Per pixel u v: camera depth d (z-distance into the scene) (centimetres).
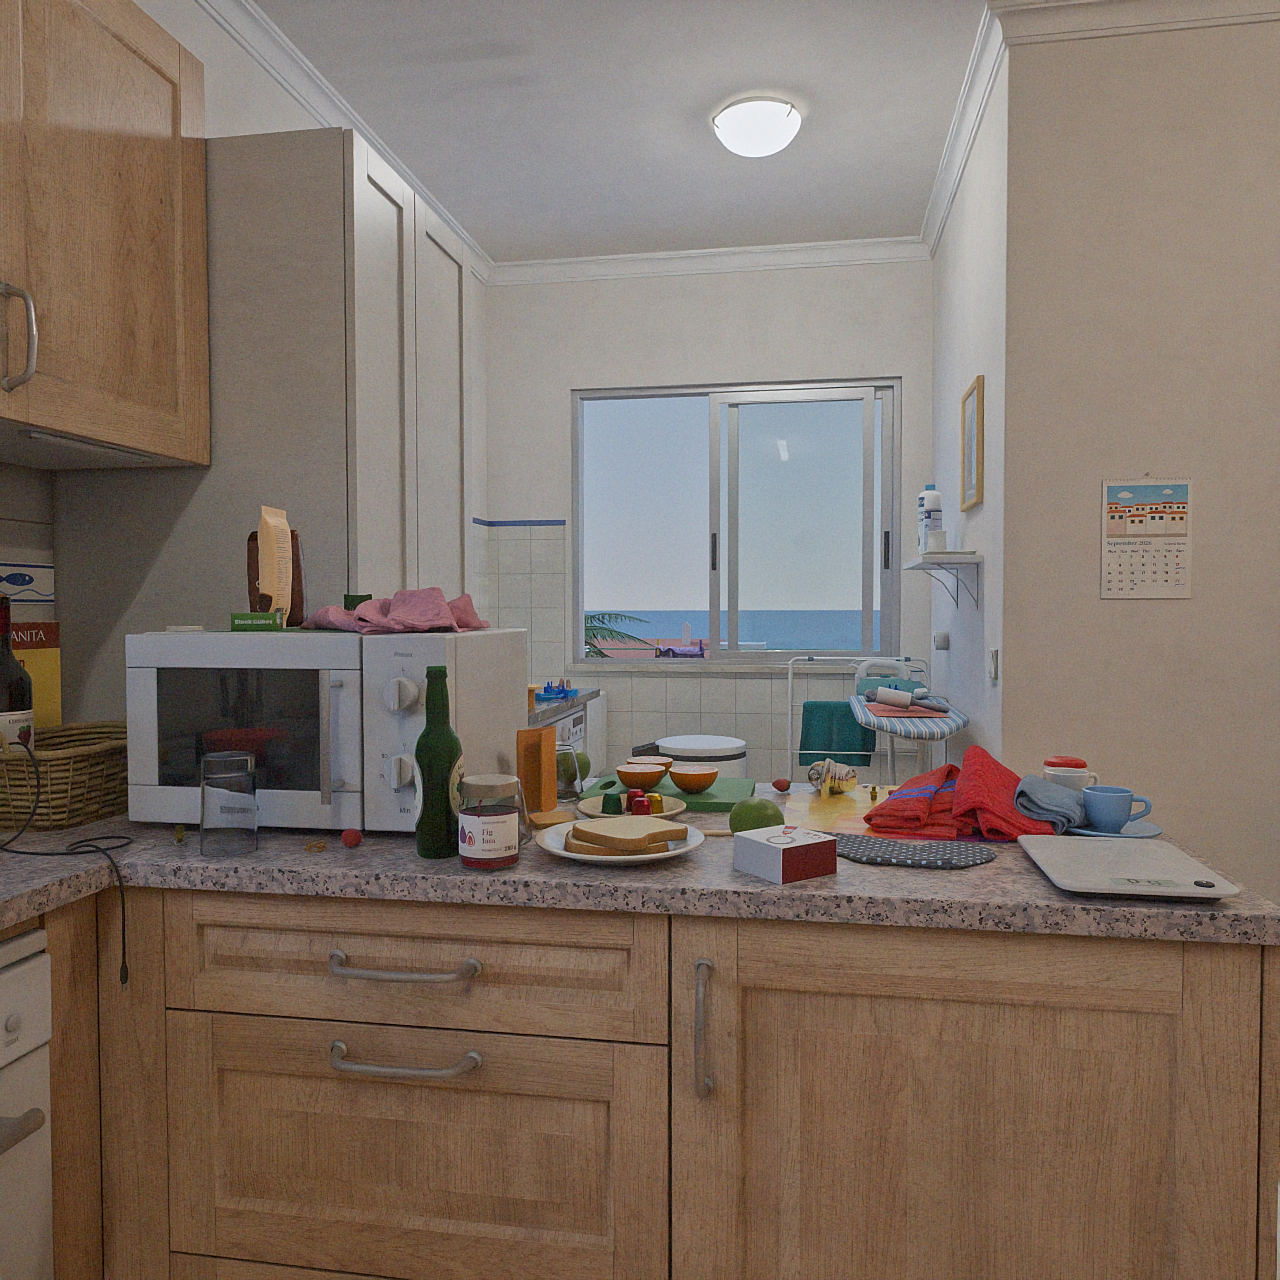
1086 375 242.4
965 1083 98.5
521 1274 107.0
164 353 163.2
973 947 97.9
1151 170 238.4
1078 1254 97.2
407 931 108.1
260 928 111.7
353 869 107.9
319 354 172.1
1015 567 246.6
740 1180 102.8
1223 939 92.2
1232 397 236.9
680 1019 103.1
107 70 149.8
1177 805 241.9
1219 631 239.0
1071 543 244.2
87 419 145.8
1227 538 238.1
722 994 102.3
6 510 171.4
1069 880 96.8
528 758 137.9
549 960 105.8
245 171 173.4
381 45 255.8
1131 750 243.3
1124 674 243.0
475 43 255.0
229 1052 112.2
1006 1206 98.2
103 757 131.8
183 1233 113.9
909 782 134.8
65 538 181.7
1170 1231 96.0
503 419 425.1
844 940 100.0
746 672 408.2
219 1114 113.0
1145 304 239.6
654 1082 103.8
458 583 223.6
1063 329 243.0
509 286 422.8
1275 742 237.7
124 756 136.0
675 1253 104.0
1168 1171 96.1
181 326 167.7
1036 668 246.5
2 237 130.4
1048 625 245.7
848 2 238.0
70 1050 110.8
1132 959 95.4
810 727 378.5
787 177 334.9
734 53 259.8
